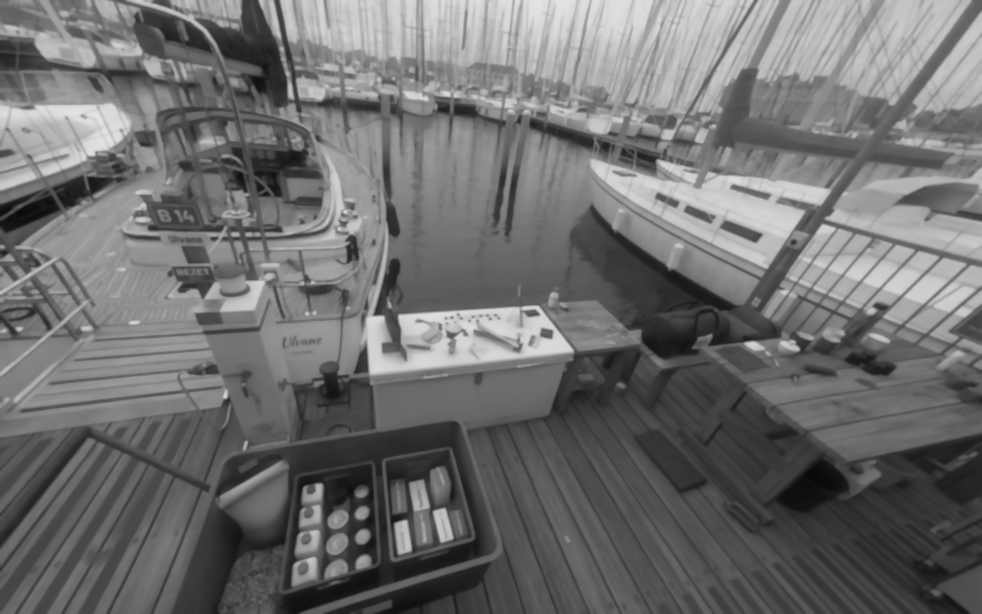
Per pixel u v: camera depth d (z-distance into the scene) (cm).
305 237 395.2
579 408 258.3
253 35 574.6
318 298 339.4
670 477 215.8
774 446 196.5
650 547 182.8
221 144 546.7
